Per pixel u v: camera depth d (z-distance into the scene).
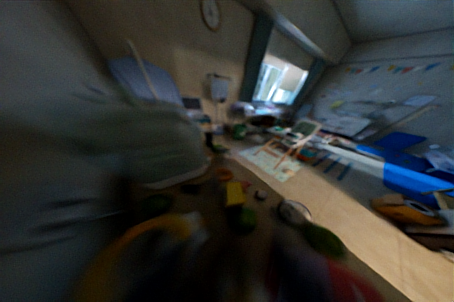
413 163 2.236
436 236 0.800
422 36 2.042
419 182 1.647
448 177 1.879
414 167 2.078
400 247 0.842
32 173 0.152
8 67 0.196
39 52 0.291
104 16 0.939
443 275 0.722
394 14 1.729
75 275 0.139
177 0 1.064
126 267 0.140
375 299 0.102
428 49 2.051
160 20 1.102
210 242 0.226
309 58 2.604
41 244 0.124
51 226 0.133
